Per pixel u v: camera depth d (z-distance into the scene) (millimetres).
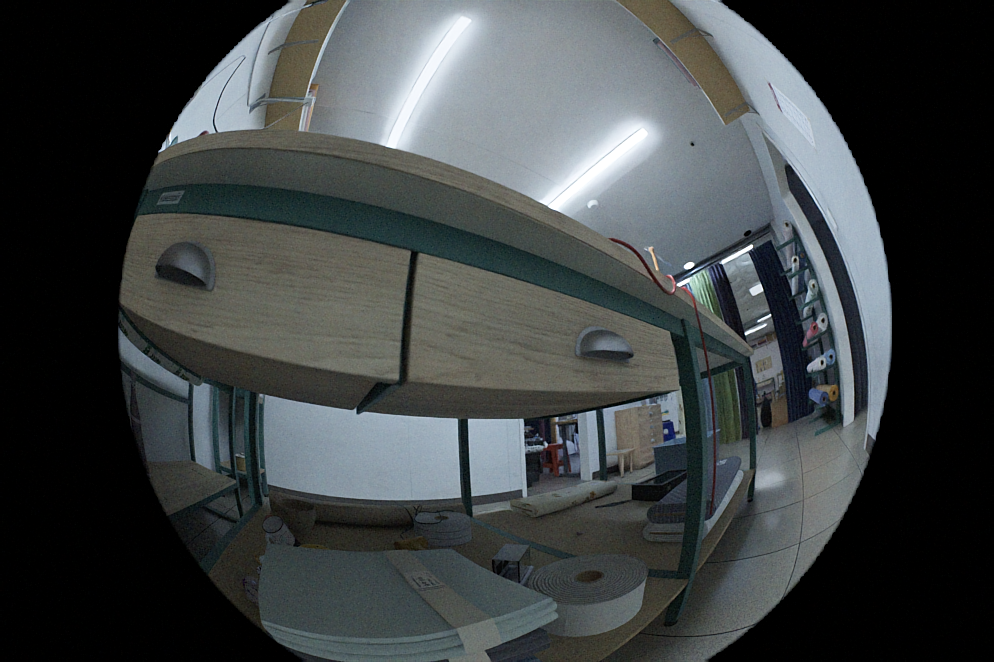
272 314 148
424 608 198
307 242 177
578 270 356
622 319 373
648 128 1543
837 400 780
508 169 2044
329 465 1601
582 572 393
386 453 1890
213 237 120
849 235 296
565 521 1016
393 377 189
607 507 1120
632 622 228
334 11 315
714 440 349
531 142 1791
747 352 992
